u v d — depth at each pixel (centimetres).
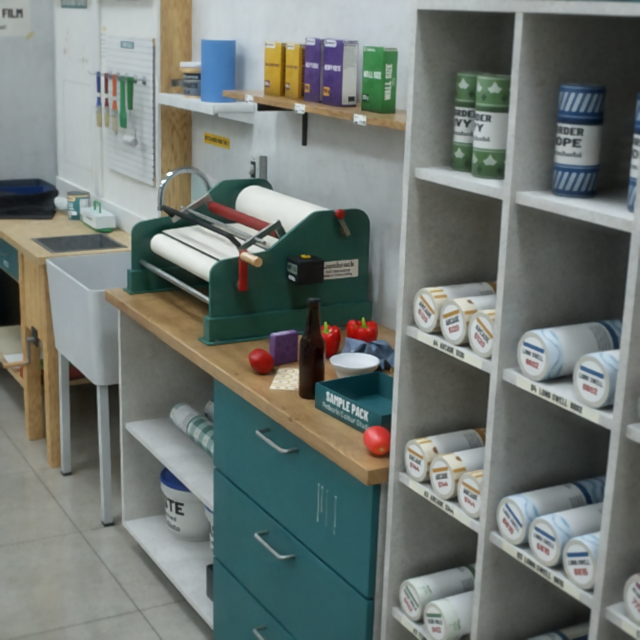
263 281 310.0
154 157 438.2
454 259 217.9
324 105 314.8
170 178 406.1
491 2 181.6
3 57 581.4
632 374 164.4
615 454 167.4
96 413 510.2
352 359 280.4
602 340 186.6
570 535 184.1
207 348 301.5
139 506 383.1
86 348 388.4
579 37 181.9
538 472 201.5
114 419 503.6
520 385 187.4
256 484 277.7
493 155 195.3
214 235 344.9
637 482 170.8
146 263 351.8
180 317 330.8
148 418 376.6
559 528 184.0
